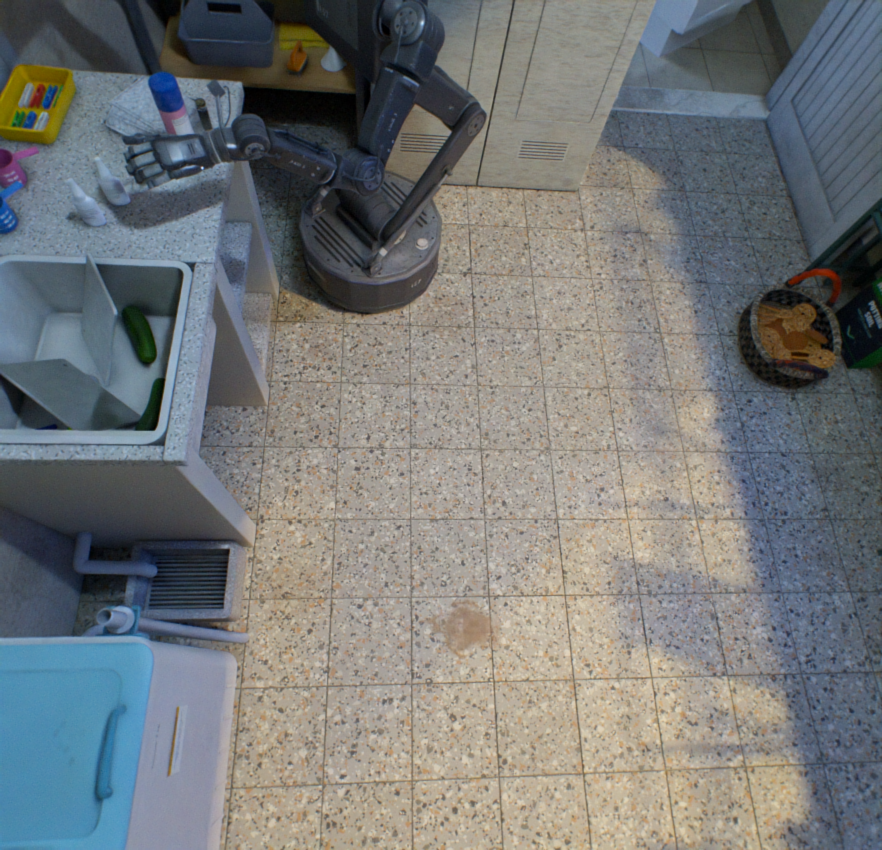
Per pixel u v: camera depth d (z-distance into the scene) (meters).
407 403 2.143
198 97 1.470
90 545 1.815
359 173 1.359
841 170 2.432
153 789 1.067
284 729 1.707
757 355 2.266
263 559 1.885
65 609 1.712
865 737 1.846
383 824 1.640
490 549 1.965
